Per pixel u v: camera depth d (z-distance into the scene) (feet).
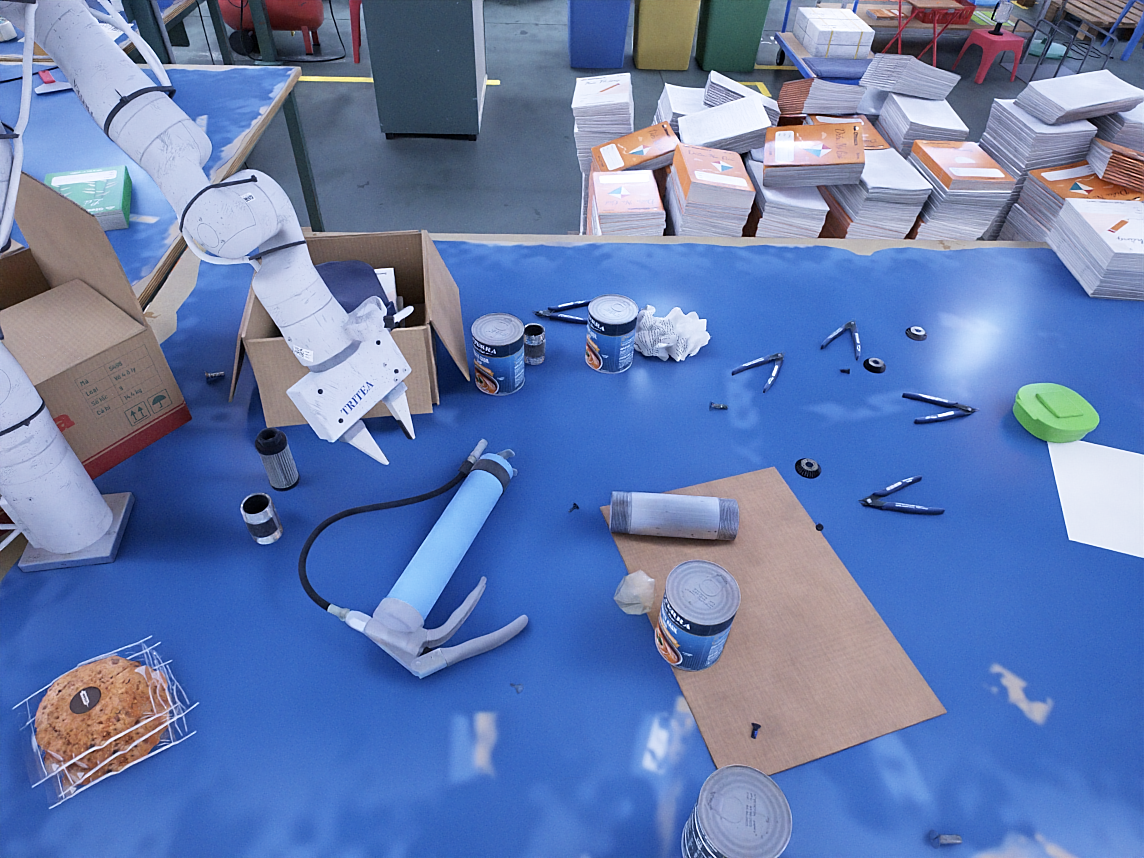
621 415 4.029
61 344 3.319
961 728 2.802
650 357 4.413
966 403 4.202
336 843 2.442
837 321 4.755
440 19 11.267
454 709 2.791
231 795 2.539
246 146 6.448
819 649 3.013
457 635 3.020
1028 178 6.522
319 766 2.621
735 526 3.284
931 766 2.693
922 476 3.768
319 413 2.687
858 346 4.502
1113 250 4.835
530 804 2.553
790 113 7.292
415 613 2.903
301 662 2.909
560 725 2.760
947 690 2.914
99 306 3.518
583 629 3.060
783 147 6.134
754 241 5.485
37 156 6.127
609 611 3.127
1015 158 6.679
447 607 3.114
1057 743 2.770
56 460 2.928
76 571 3.179
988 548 3.441
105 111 2.233
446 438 3.853
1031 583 3.304
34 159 6.085
